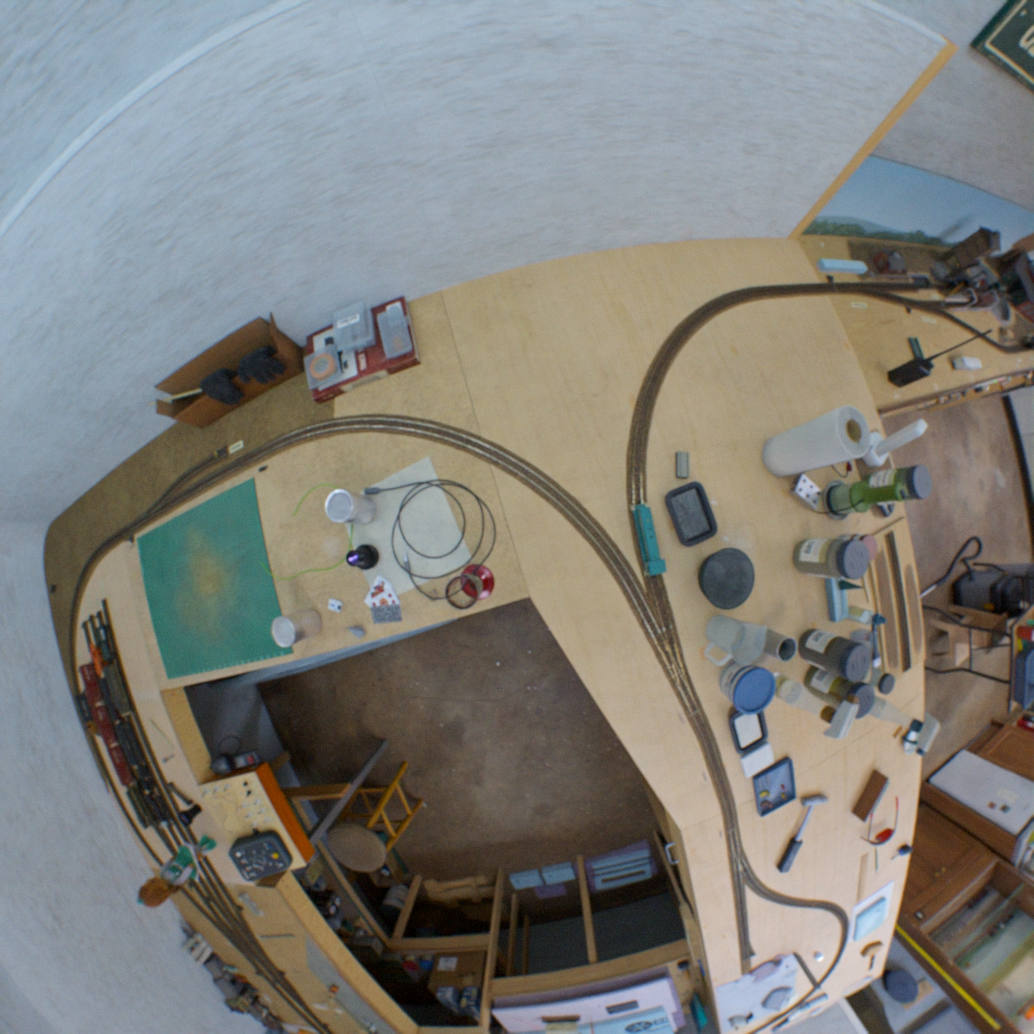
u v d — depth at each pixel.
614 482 0.686
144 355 0.450
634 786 1.704
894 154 0.389
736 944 0.656
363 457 0.687
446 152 0.372
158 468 0.686
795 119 0.346
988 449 1.748
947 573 1.709
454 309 0.694
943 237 0.648
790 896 0.659
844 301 0.697
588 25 0.216
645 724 0.675
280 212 0.360
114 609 0.679
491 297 0.694
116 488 0.685
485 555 0.683
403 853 1.691
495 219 0.539
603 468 0.686
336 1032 0.638
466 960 1.082
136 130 0.147
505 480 0.686
